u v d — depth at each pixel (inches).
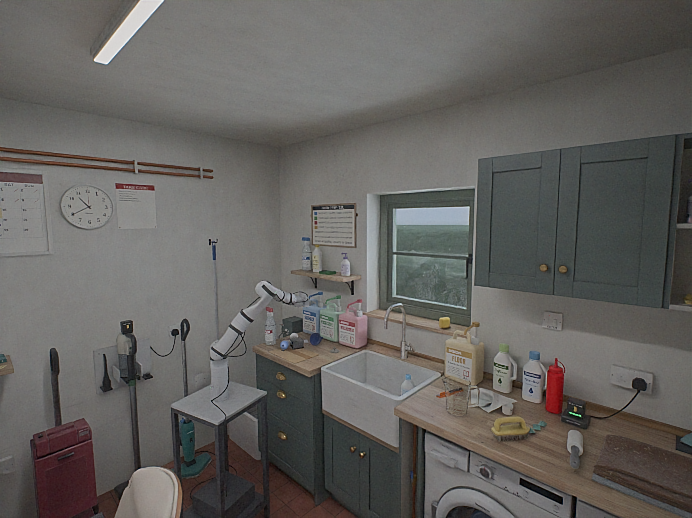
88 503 81.46
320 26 48.99
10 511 81.48
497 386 74.73
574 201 57.17
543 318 71.53
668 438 58.24
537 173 60.83
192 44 53.78
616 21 48.12
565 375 70.46
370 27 49.30
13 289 79.46
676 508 43.84
